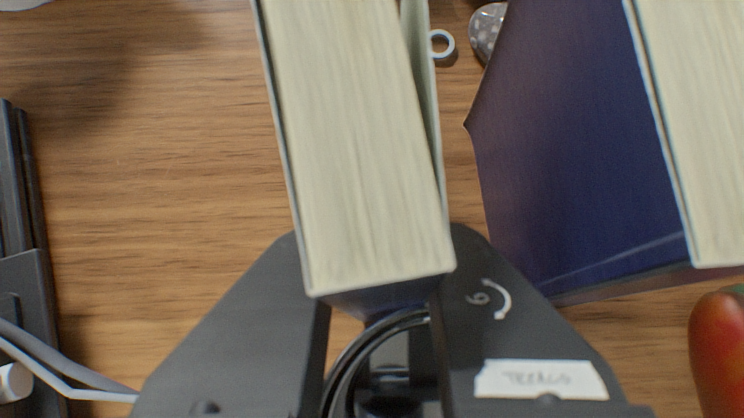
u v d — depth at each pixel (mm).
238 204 289
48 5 324
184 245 284
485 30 292
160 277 280
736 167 101
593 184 138
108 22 320
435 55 304
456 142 295
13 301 246
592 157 137
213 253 283
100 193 293
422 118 134
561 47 149
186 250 284
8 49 317
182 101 305
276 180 292
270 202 289
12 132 282
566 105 151
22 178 279
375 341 197
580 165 145
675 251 103
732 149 102
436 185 112
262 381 106
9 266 254
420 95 135
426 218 100
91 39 317
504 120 223
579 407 90
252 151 297
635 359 265
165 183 293
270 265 140
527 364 106
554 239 175
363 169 103
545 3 158
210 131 300
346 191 102
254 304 126
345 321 272
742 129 103
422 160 103
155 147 299
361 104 106
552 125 164
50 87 310
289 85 108
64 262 283
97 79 310
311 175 103
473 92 303
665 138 104
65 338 273
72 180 295
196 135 300
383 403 254
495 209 257
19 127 292
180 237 285
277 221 286
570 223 158
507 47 204
